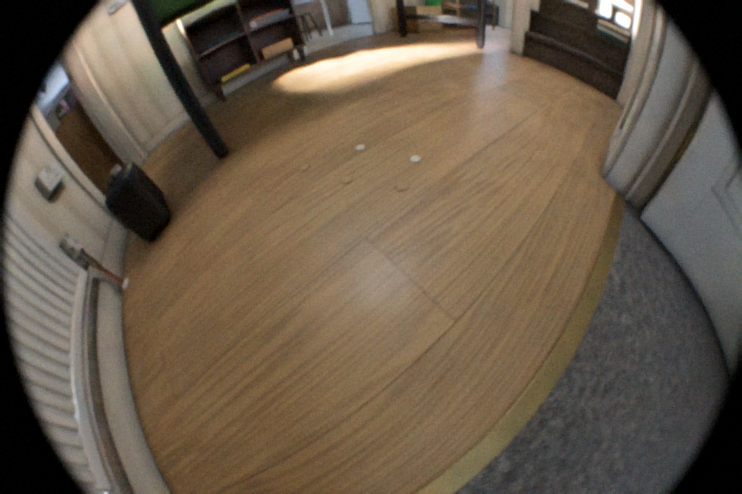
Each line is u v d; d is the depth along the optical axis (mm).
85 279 250
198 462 205
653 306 220
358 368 280
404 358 279
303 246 387
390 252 358
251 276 372
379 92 676
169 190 621
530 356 251
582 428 176
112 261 421
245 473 204
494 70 769
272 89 947
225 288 368
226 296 359
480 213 372
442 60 864
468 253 339
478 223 363
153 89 771
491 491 166
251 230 427
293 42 1175
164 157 865
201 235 451
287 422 249
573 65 768
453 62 839
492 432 210
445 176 425
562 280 292
